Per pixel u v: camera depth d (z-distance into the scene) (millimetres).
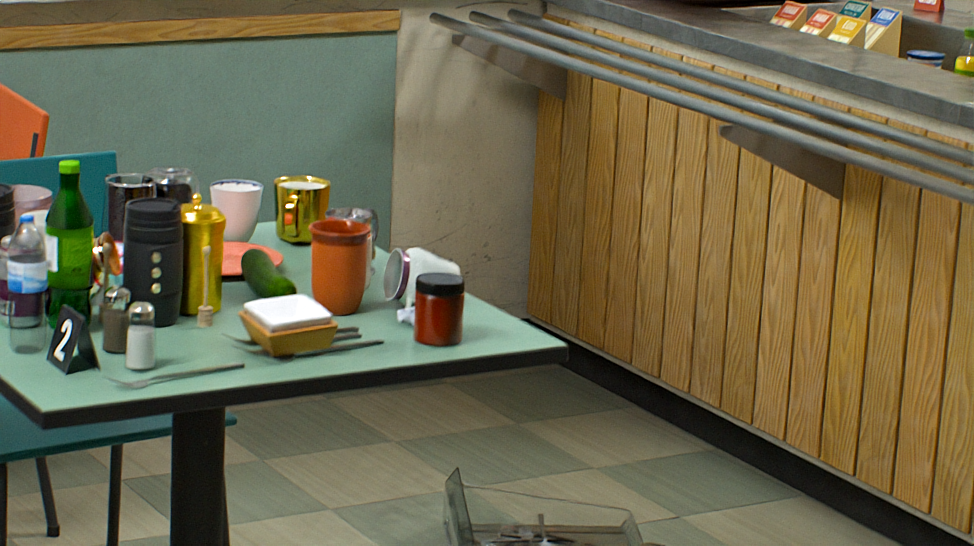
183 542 3515
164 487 4857
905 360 4564
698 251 5096
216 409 3473
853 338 4679
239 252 3685
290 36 5273
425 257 3444
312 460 5049
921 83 4511
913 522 4706
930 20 5243
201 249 3359
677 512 4861
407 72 5452
